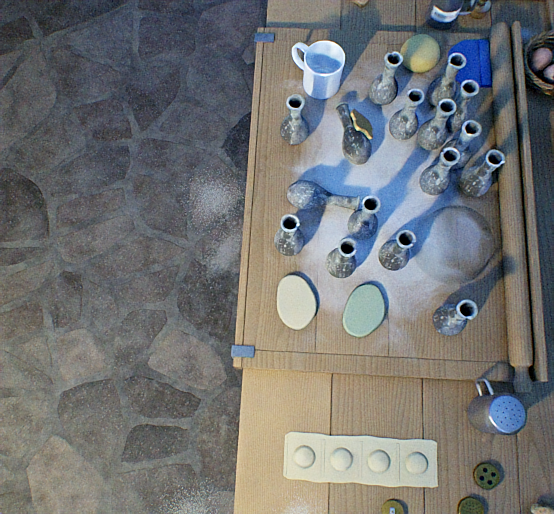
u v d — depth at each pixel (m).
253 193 1.147
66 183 2.059
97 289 1.946
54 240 2.002
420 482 1.003
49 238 2.004
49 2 2.283
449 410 1.038
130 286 1.946
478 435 1.024
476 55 1.214
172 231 1.997
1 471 1.790
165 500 1.753
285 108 1.194
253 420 1.043
